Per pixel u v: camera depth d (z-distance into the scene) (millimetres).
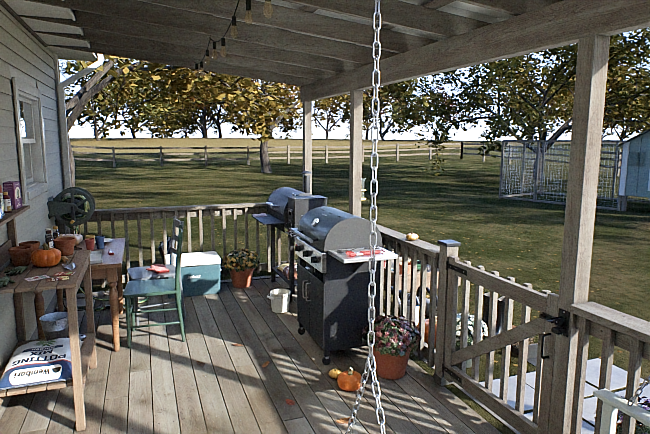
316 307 3764
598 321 2153
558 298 2402
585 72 2184
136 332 4304
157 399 3198
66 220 5180
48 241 4014
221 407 3106
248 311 4844
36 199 4286
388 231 4116
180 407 3104
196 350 3943
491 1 2481
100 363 3706
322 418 2989
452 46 3098
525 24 2511
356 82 4481
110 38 4597
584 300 2330
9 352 3208
